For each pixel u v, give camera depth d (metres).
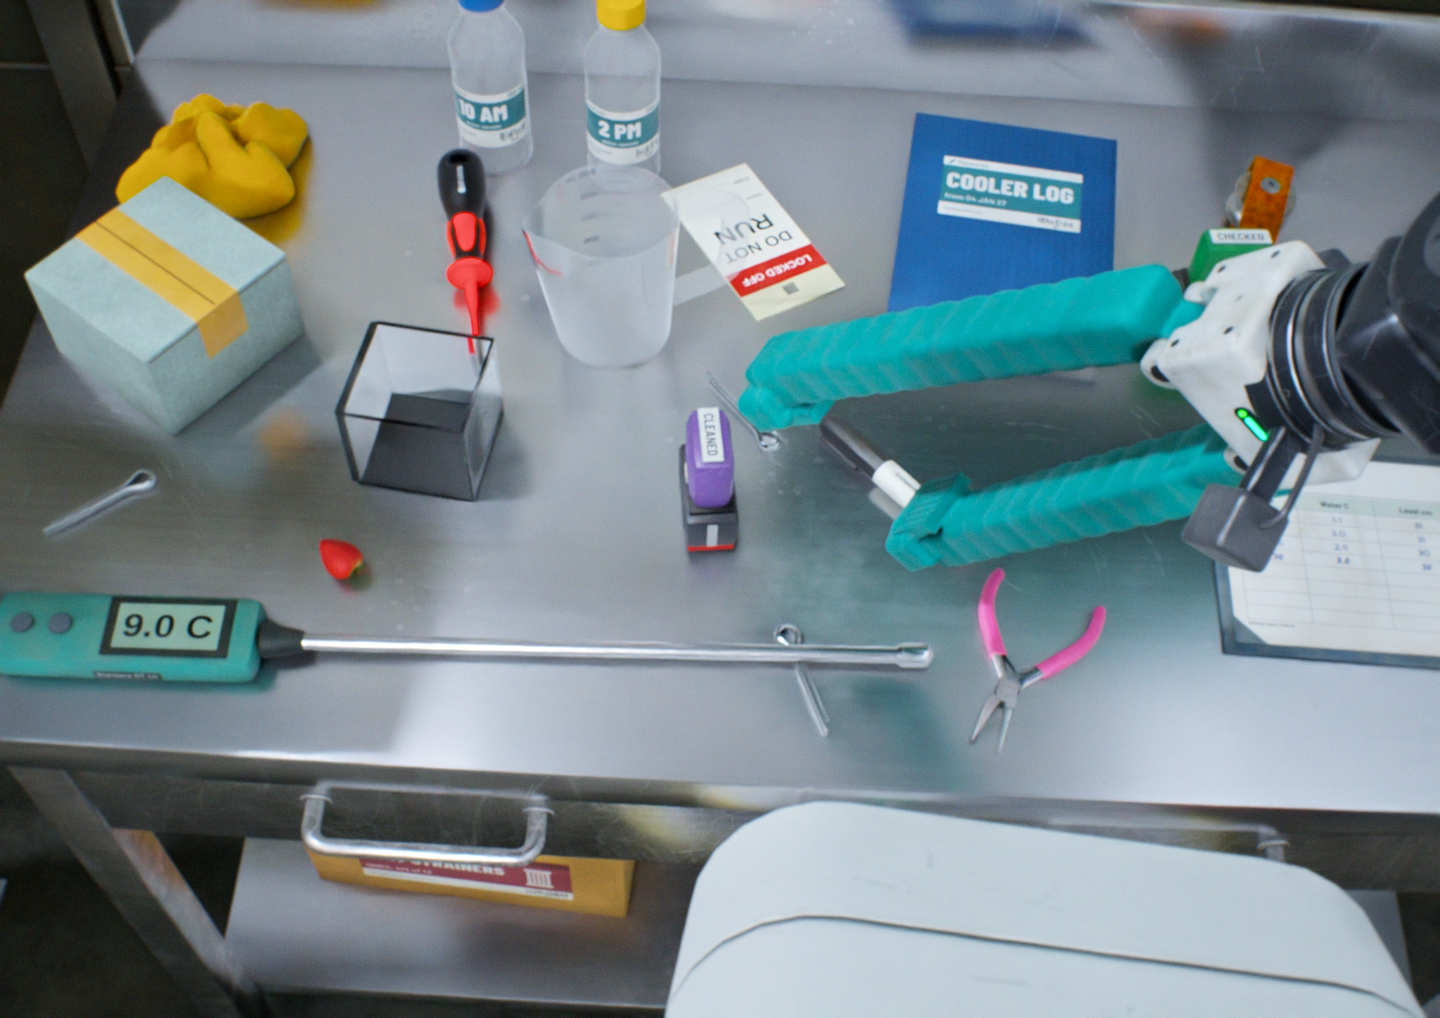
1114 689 0.979
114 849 1.151
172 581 1.004
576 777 0.939
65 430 1.068
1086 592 1.018
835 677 0.978
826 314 1.144
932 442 1.082
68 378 1.093
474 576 1.012
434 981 1.543
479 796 1.020
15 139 1.469
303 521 1.032
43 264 1.046
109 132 1.233
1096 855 0.226
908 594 1.014
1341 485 1.066
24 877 1.813
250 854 1.611
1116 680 0.982
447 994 1.536
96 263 1.048
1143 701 0.974
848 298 1.153
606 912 1.577
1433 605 1.014
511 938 1.570
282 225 1.180
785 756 0.948
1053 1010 0.184
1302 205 1.222
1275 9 1.201
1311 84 1.255
